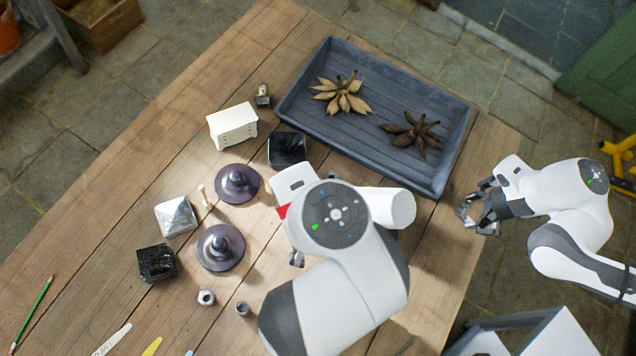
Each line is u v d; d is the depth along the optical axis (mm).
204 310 735
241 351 715
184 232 792
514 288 1713
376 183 918
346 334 379
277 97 975
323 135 948
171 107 912
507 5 2606
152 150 857
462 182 962
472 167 986
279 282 782
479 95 2181
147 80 1849
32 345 646
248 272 790
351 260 367
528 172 726
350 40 1103
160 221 771
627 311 1758
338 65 1052
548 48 2487
